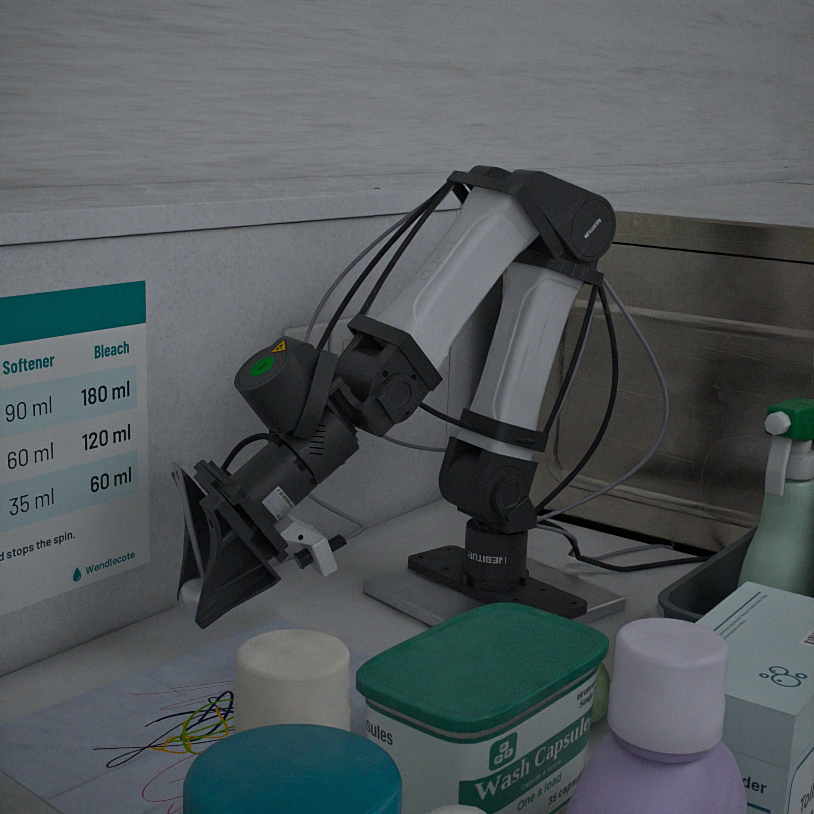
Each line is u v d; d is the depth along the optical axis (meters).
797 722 0.613
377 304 1.392
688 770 0.522
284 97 1.530
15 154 1.230
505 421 1.169
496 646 0.865
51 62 1.246
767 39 2.762
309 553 1.108
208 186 1.348
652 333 1.400
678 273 1.369
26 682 1.041
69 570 1.092
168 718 0.988
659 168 2.207
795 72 2.938
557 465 1.504
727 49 2.594
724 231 1.327
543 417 1.506
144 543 1.161
